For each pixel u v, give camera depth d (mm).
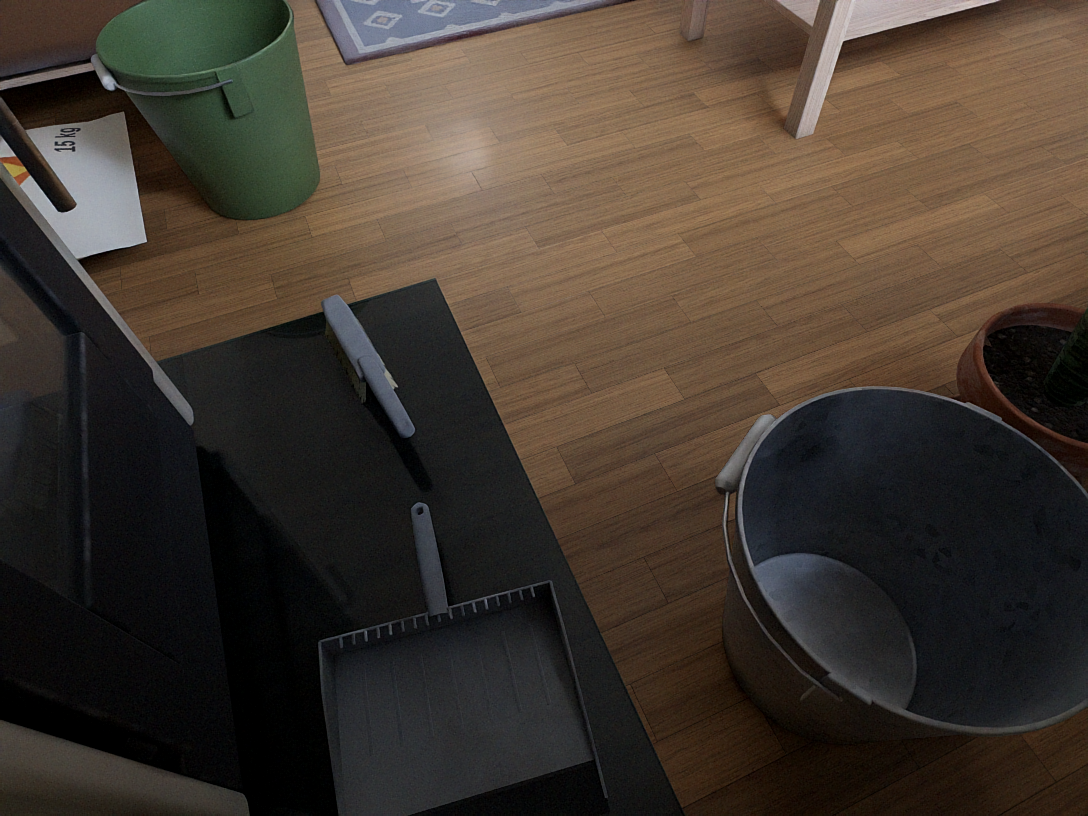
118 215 1069
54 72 1238
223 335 1004
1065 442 656
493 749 666
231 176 1069
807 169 1204
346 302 1038
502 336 991
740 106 1323
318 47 1492
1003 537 601
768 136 1264
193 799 506
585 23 1528
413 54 1465
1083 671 477
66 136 1158
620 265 1072
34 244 557
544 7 1563
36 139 1138
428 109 1340
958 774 654
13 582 379
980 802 640
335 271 1078
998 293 1020
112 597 481
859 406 603
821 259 1070
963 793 645
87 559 469
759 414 902
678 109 1322
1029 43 1437
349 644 710
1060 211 1124
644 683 708
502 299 1035
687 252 1086
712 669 715
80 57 1225
